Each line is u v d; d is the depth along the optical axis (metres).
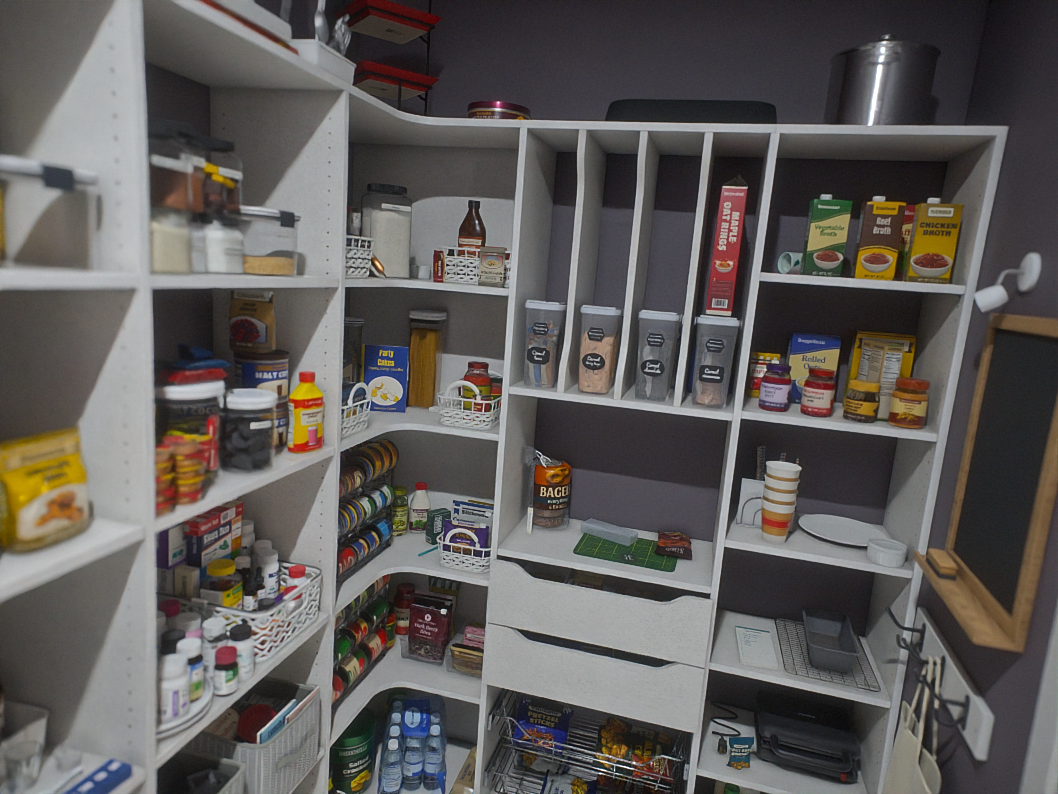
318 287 1.717
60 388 1.197
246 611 1.579
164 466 1.232
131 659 1.247
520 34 2.189
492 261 2.012
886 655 1.946
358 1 1.928
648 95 2.119
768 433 2.176
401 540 2.363
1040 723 1.126
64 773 1.255
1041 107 1.448
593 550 2.118
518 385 2.034
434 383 2.327
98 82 1.087
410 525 2.428
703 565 2.080
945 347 1.761
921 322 1.992
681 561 2.096
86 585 1.248
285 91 1.661
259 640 1.597
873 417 1.804
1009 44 1.678
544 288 2.265
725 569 2.275
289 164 1.687
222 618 1.565
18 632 1.305
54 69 1.103
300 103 1.656
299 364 1.763
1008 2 1.727
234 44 1.335
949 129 1.629
